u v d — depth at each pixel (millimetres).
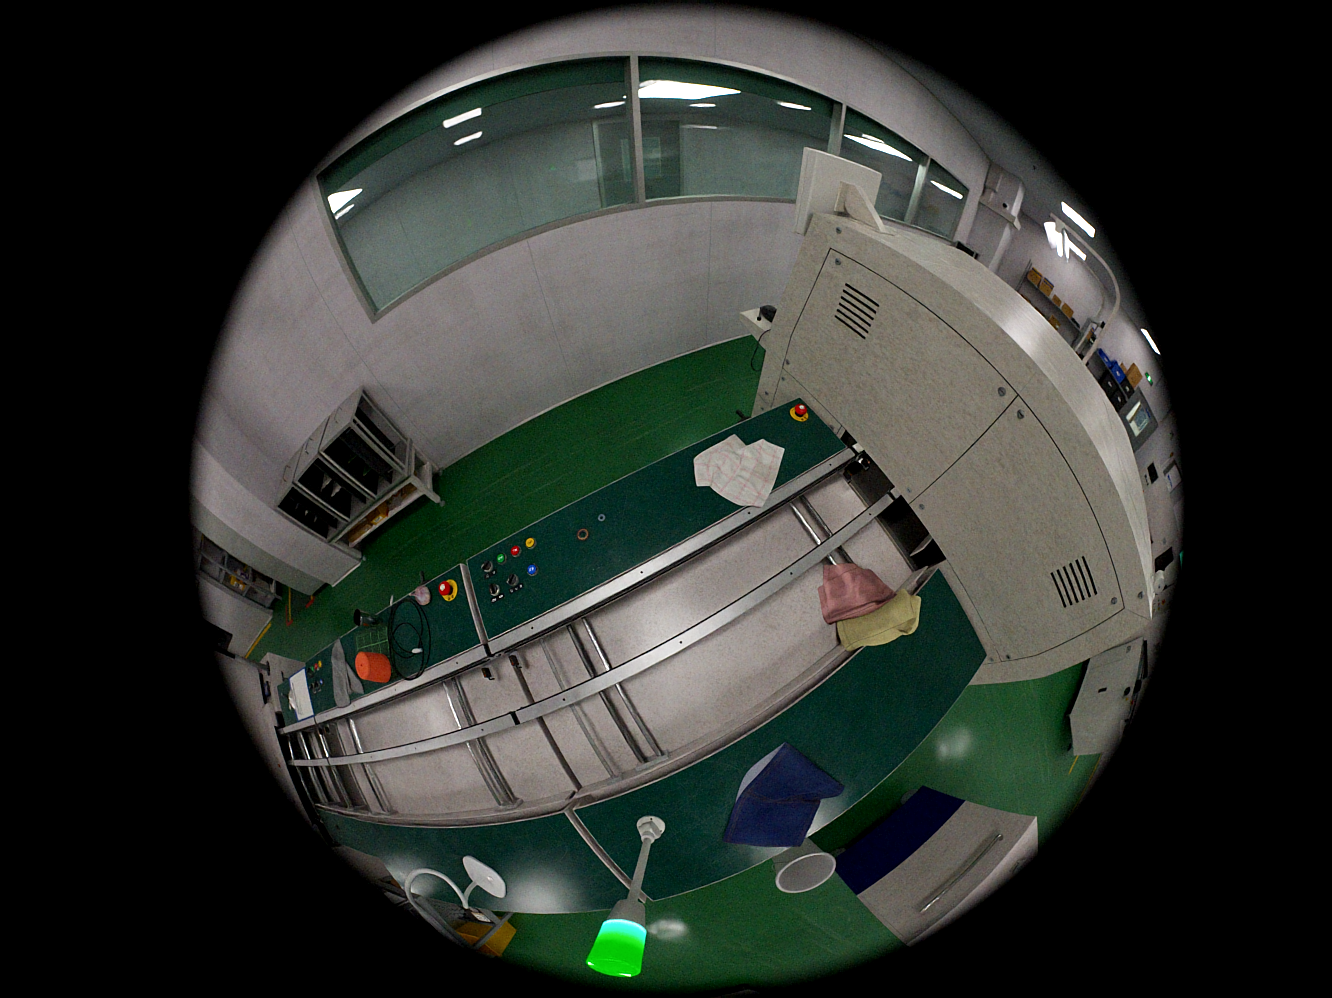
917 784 946
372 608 1405
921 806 702
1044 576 364
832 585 784
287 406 679
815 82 534
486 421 1909
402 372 1228
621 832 414
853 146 1841
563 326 1698
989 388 396
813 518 894
